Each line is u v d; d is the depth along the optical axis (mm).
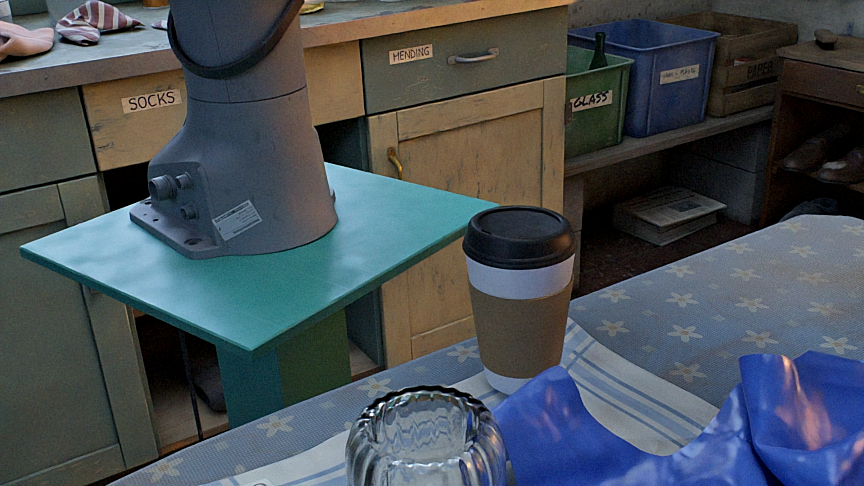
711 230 2823
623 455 449
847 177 2366
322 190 834
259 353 653
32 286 1482
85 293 1529
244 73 742
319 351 892
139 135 1486
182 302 717
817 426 430
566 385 450
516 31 1838
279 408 874
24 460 1581
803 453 389
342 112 1680
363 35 1621
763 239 708
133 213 881
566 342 574
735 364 544
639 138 2463
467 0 1745
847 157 2412
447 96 1800
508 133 1930
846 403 439
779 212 2676
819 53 2363
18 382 1526
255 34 731
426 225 840
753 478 393
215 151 772
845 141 2554
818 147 2500
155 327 2187
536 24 1860
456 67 1787
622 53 2404
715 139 2863
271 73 751
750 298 620
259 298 717
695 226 2814
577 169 2295
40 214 1442
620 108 2358
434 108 1792
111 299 1558
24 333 1502
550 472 428
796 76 2413
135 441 1682
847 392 439
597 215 2982
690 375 535
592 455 441
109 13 1586
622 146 2406
